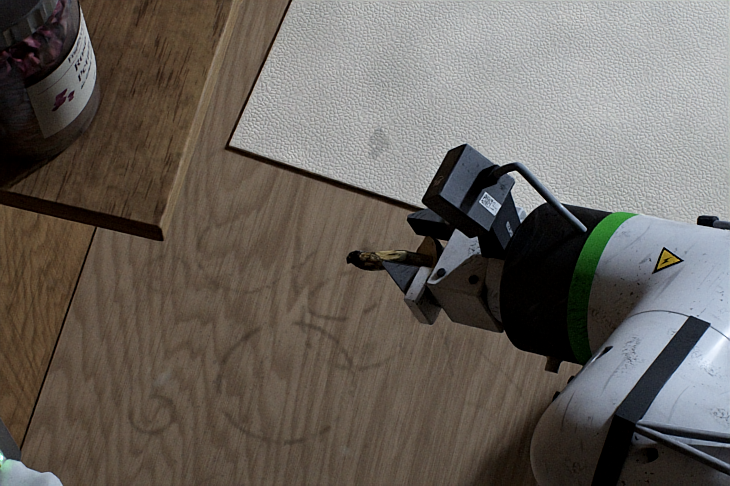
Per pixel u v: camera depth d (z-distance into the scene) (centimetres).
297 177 149.3
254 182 149.1
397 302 144.9
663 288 106.4
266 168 149.6
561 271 112.0
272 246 146.8
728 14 154.8
